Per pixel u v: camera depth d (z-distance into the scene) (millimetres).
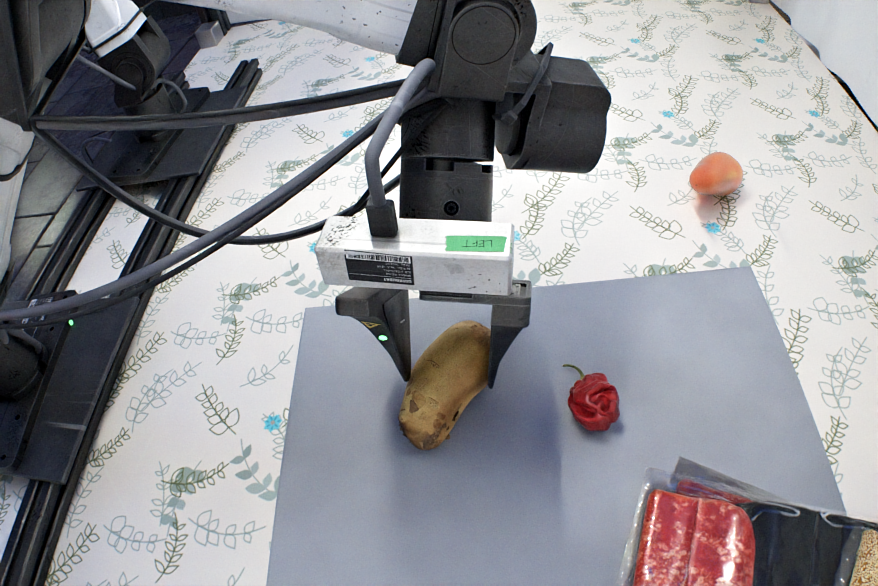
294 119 767
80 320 520
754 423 398
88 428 464
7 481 447
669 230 542
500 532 377
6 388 441
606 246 540
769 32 786
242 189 678
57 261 598
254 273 580
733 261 506
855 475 357
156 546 398
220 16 994
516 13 271
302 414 461
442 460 419
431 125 322
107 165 705
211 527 406
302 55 900
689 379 432
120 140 744
